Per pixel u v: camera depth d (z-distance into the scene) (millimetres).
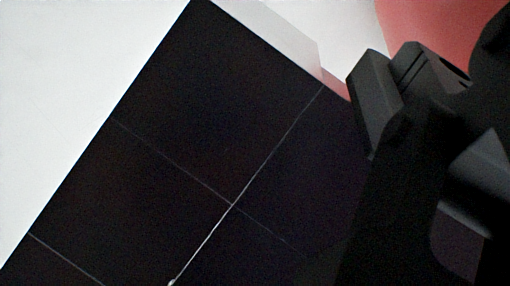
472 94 112
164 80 141
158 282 148
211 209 145
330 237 145
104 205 146
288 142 142
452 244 144
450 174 108
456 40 288
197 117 142
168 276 148
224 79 140
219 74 140
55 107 330
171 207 145
